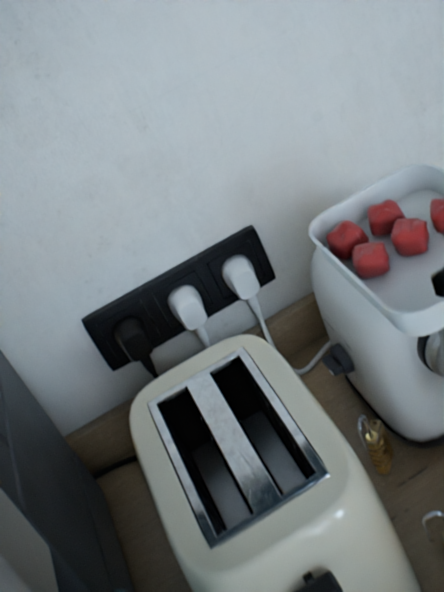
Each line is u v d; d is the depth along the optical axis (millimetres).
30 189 805
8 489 567
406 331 630
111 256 870
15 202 804
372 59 904
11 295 841
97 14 764
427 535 673
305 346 1008
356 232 723
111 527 845
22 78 759
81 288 871
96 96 794
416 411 780
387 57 911
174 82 821
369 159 956
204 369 744
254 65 849
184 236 897
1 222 806
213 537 588
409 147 973
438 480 786
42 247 834
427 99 956
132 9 775
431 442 804
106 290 884
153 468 666
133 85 805
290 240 957
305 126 903
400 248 697
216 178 884
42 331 872
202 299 928
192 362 760
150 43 795
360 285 655
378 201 778
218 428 677
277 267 965
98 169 825
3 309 844
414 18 905
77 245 849
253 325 984
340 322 797
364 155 951
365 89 916
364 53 897
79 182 822
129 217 860
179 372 755
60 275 855
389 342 736
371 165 961
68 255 849
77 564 637
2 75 751
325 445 624
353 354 803
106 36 775
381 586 614
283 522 579
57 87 776
